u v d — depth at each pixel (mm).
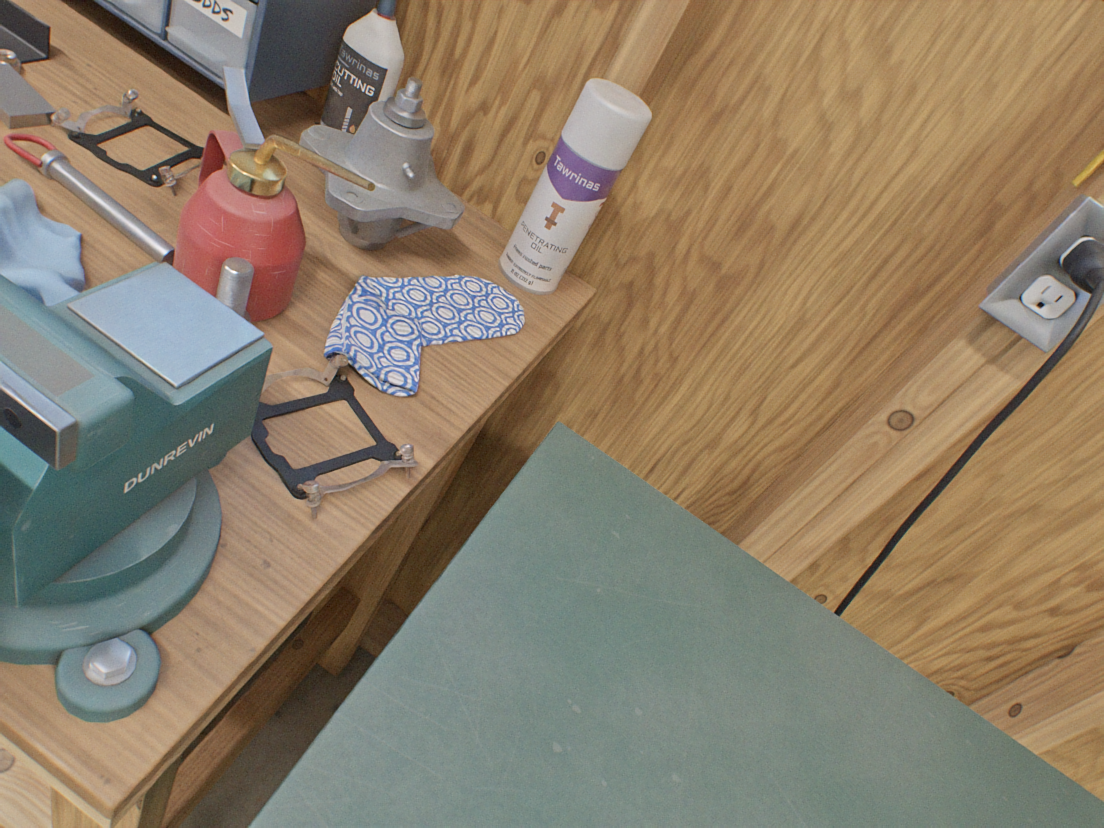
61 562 313
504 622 462
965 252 719
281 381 516
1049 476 791
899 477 765
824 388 846
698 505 998
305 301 583
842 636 588
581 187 657
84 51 690
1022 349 658
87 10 743
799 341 832
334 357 529
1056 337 602
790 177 752
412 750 384
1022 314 604
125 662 330
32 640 324
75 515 300
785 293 812
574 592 502
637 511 585
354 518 464
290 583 416
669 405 940
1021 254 616
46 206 532
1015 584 867
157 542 352
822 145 725
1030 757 584
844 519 815
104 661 326
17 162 550
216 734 918
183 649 367
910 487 862
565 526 541
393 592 1372
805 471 840
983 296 680
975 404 698
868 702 549
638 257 860
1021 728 865
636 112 621
